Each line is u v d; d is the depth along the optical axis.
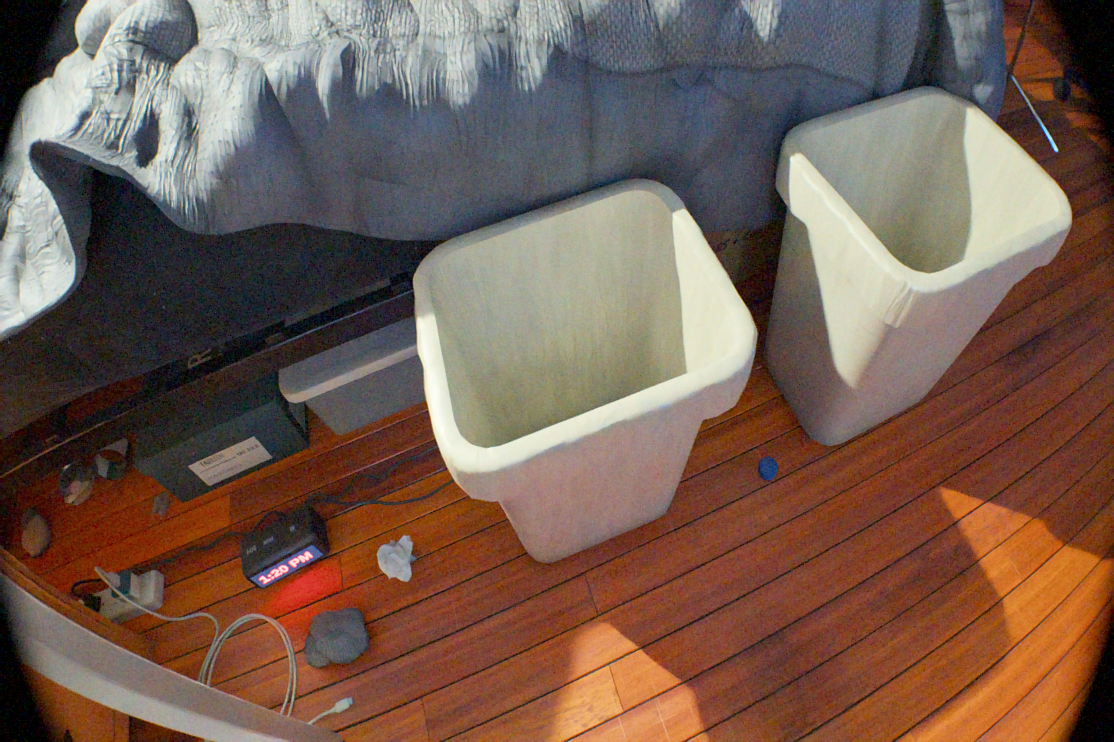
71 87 0.618
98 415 0.639
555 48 0.545
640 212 0.656
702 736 0.651
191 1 0.601
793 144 0.647
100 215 0.515
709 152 0.666
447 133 0.545
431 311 0.569
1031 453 0.783
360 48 0.523
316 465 0.911
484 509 0.839
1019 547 0.712
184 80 0.524
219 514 0.879
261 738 0.492
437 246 0.619
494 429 0.804
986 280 0.529
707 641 0.709
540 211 0.632
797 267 0.723
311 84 0.503
